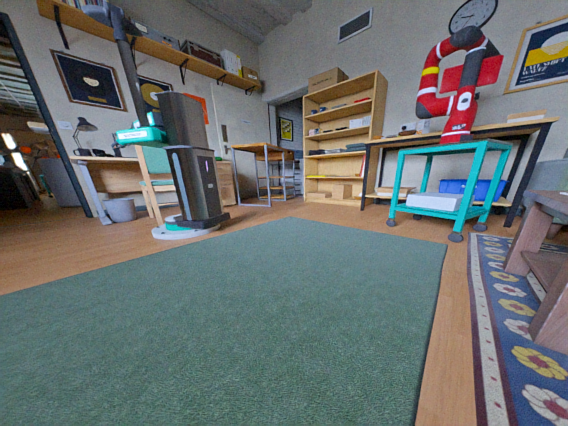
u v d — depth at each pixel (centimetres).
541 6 136.3
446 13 166.6
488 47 108.2
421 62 185.9
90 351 46.5
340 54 231.3
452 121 112.7
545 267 60.3
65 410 34.8
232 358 43.9
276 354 44.7
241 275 80.0
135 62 206.0
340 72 212.4
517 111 156.2
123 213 177.5
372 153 214.7
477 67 102.1
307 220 170.1
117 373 41.2
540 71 143.3
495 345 45.7
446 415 33.2
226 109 275.3
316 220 171.1
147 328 53.2
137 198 231.6
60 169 256.7
